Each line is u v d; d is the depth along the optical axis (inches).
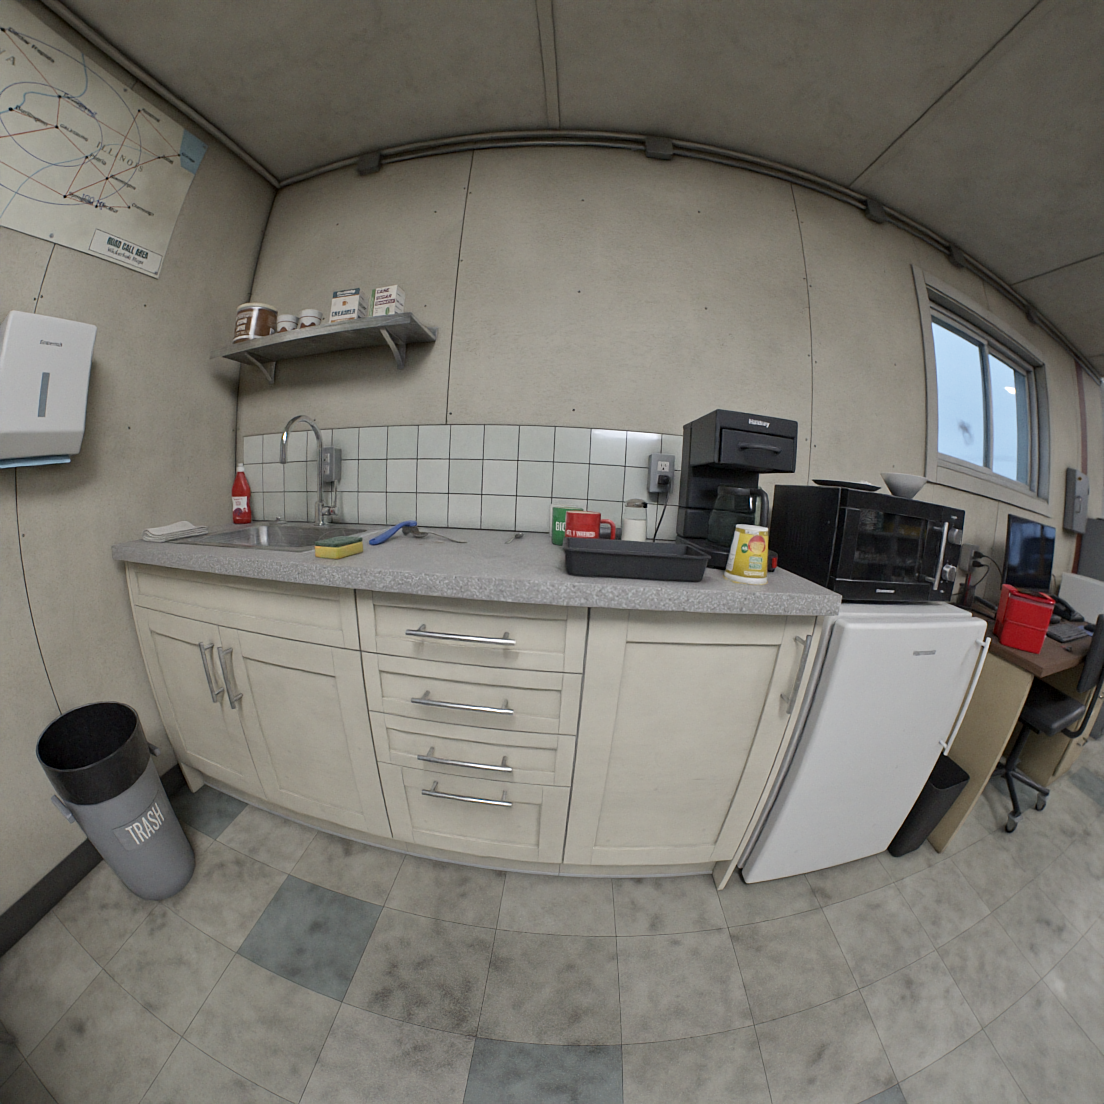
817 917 25.27
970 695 23.52
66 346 15.95
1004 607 27.49
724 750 28.77
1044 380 33.85
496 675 28.35
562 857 32.91
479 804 31.49
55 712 19.15
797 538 35.97
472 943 26.60
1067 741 22.57
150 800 22.15
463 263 42.43
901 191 27.74
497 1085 12.10
